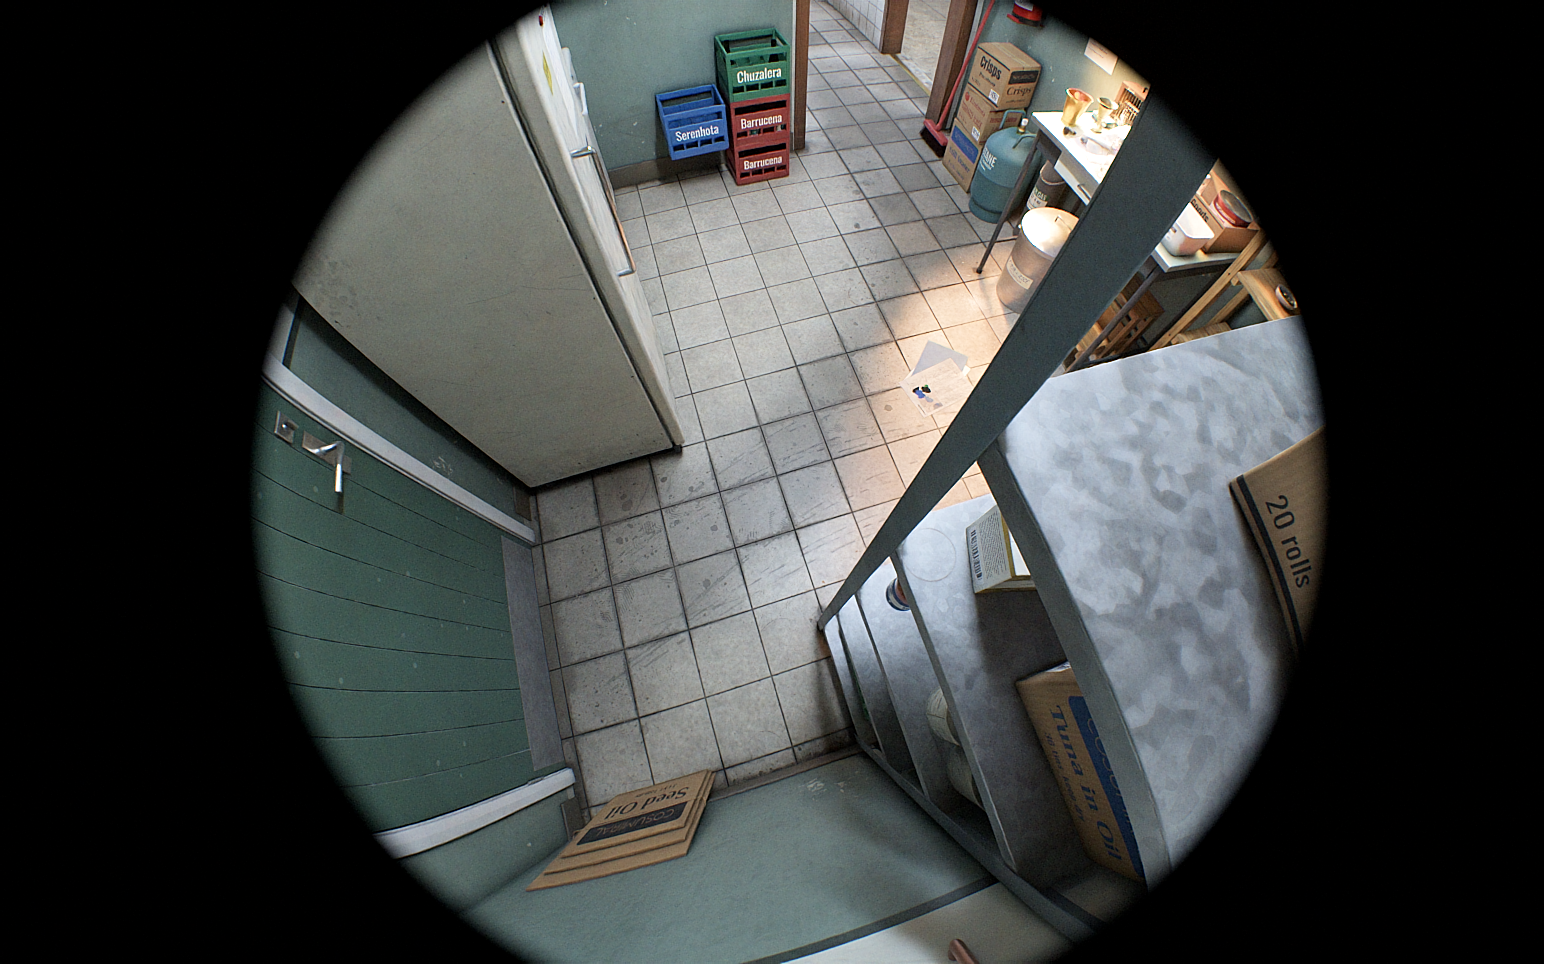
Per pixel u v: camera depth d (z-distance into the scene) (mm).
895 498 1938
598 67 2007
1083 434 293
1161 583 258
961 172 2598
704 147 2344
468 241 874
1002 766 475
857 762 1371
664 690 1666
